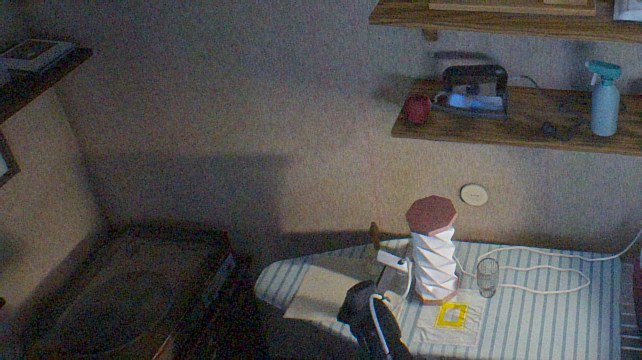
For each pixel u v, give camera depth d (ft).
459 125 5.414
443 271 5.684
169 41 5.945
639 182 6.359
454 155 6.358
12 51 5.639
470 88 5.497
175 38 5.924
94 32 5.953
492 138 5.290
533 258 6.281
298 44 5.863
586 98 5.796
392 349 4.409
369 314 4.766
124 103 6.328
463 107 5.493
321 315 5.683
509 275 6.105
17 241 6.051
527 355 5.439
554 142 5.277
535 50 5.720
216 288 6.634
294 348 7.995
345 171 6.558
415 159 6.418
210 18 5.796
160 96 6.257
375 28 5.726
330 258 6.193
